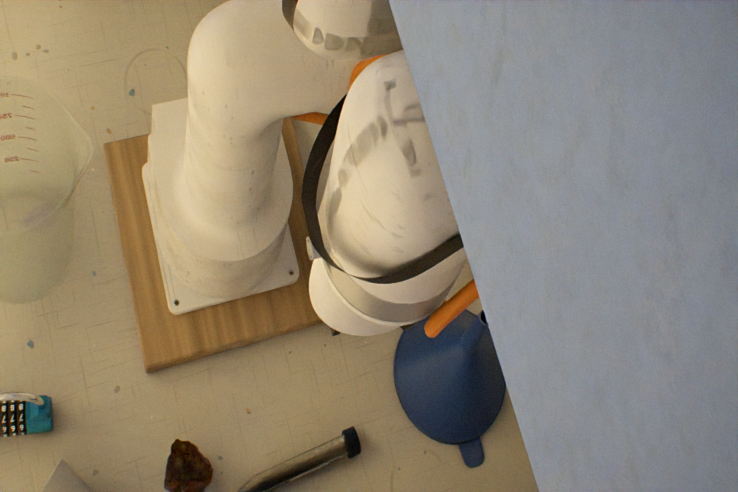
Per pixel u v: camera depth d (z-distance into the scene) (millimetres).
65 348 996
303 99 826
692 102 269
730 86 254
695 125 269
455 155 417
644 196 297
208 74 801
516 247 379
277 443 1006
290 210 1073
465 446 1040
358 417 1031
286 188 996
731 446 278
